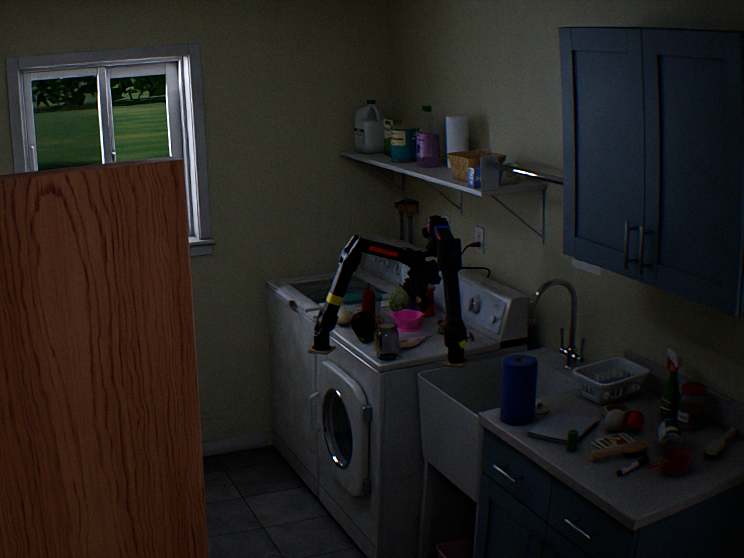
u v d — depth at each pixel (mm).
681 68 2315
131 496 958
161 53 4664
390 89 4956
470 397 3624
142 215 924
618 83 2619
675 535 2227
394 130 4396
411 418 3627
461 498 3741
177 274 943
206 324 4922
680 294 2395
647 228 2535
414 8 4571
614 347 3218
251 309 4962
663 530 2210
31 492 922
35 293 899
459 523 3760
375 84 4934
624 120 2611
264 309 4977
